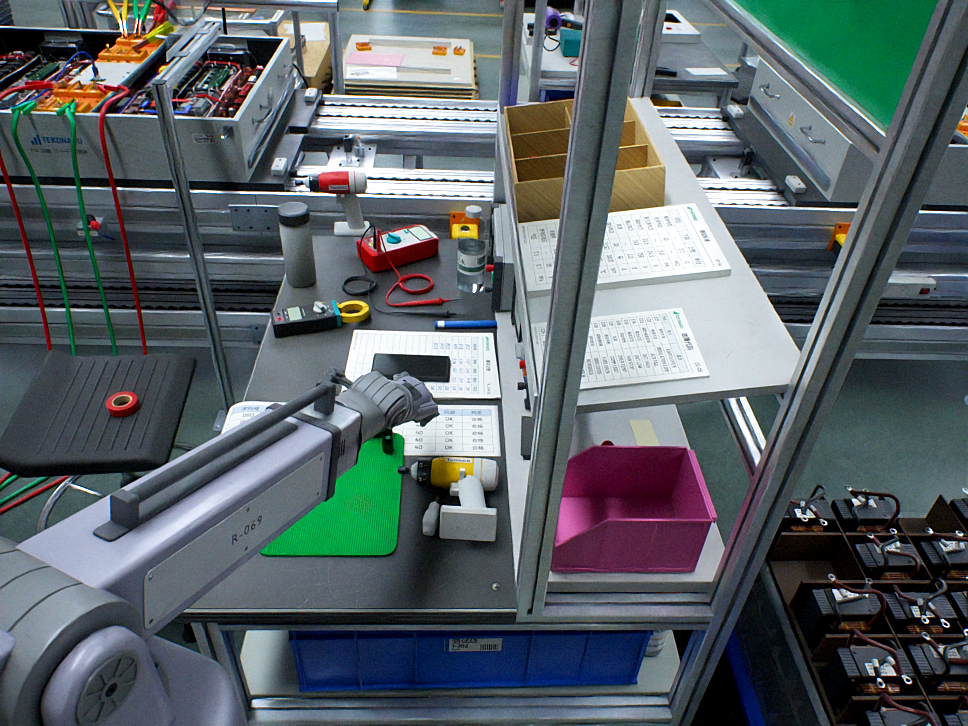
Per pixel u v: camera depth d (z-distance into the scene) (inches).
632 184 49.10
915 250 91.28
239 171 83.06
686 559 44.69
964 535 61.31
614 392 36.34
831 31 33.21
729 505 89.12
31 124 79.11
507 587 44.09
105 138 80.29
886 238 29.36
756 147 99.74
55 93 84.50
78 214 84.86
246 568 44.28
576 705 52.59
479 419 55.39
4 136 79.81
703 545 43.82
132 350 106.92
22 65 99.13
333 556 45.24
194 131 80.11
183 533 25.46
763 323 39.25
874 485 92.80
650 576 45.17
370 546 45.74
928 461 96.61
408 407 41.74
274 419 31.27
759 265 93.31
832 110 32.57
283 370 58.80
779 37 38.44
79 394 65.32
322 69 185.21
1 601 21.01
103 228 84.89
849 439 99.20
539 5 114.35
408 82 174.03
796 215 87.81
